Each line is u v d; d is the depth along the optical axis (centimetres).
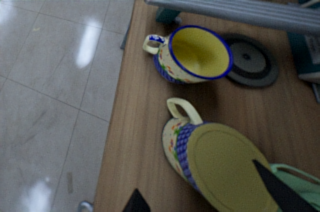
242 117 25.2
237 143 17.8
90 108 101.7
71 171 88.4
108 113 98.9
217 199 16.1
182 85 28.6
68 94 107.8
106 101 102.2
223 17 25.9
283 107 25.0
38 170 90.9
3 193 88.5
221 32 31.9
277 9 24.2
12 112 107.9
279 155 22.6
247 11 24.9
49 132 98.9
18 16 146.6
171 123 24.6
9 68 123.5
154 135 25.8
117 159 25.1
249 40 29.4
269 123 24.4
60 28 133.5
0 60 128.0
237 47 28.7
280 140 23.3
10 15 148.7
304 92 25.5
